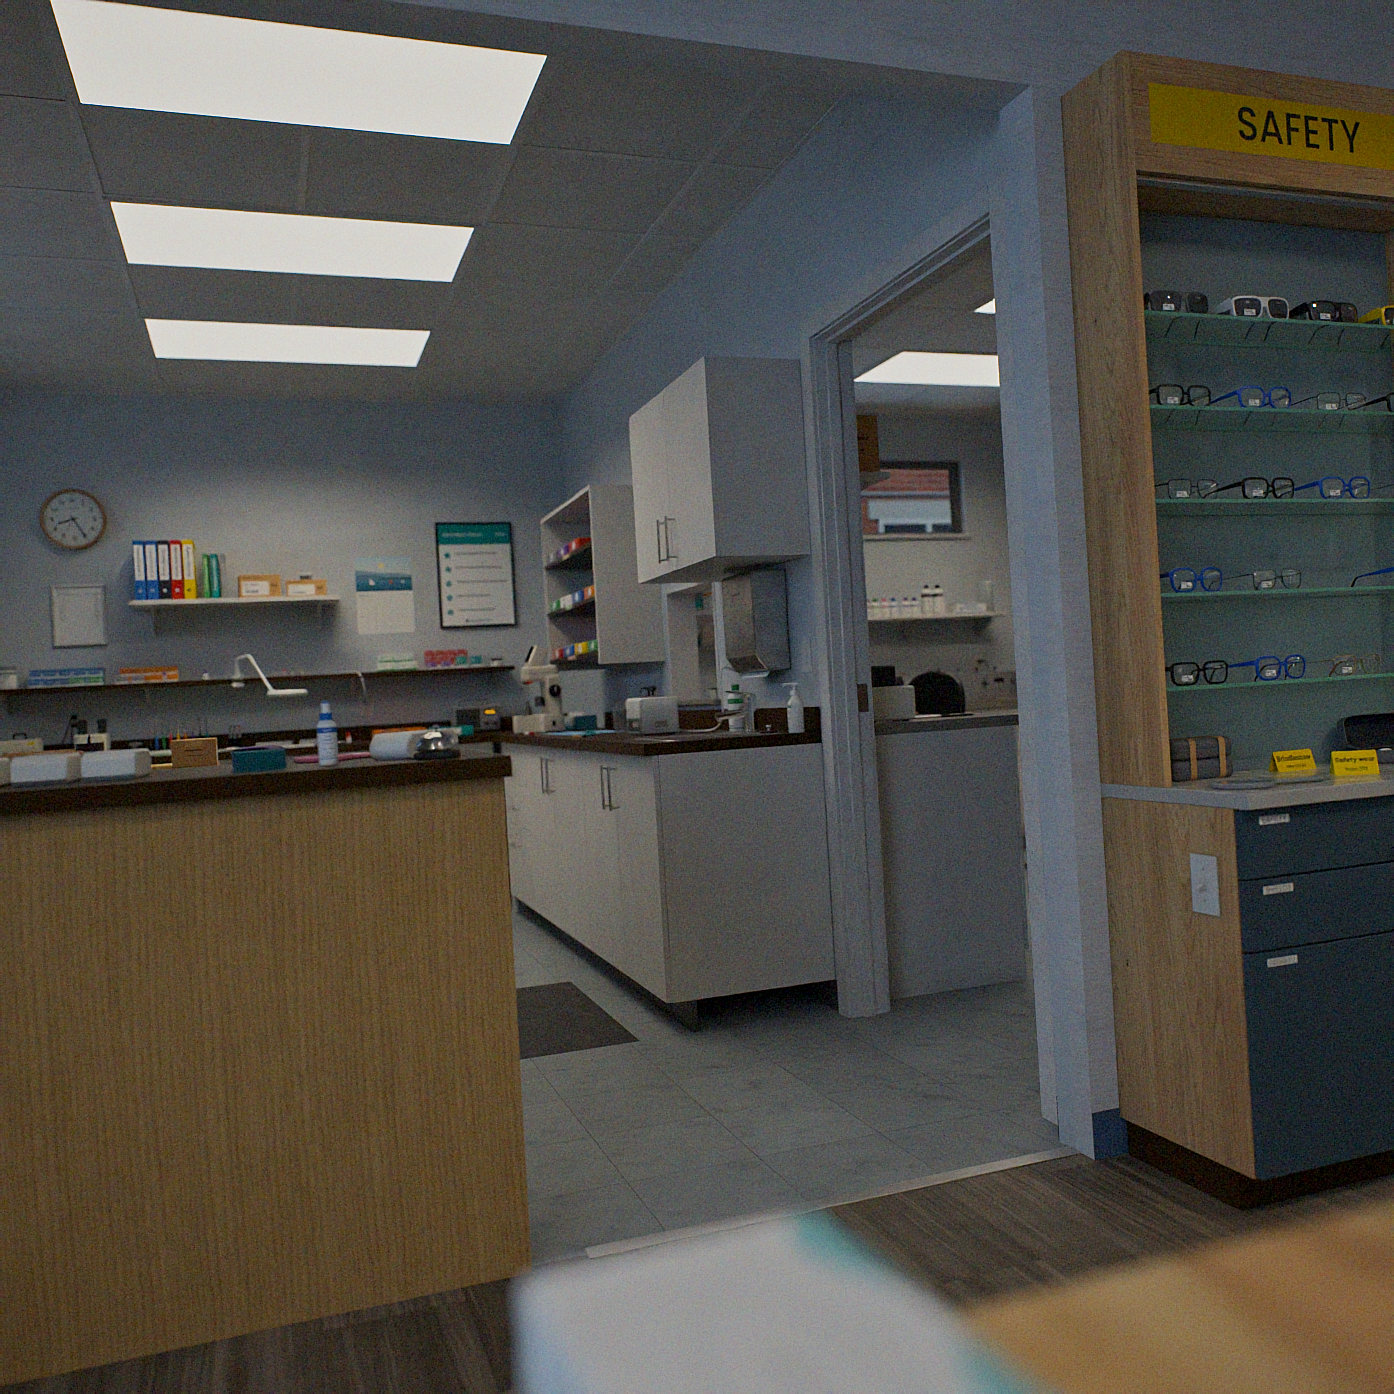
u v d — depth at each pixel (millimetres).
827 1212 2425
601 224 4374
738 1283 431
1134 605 2499
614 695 6235
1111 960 2629
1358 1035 2340
